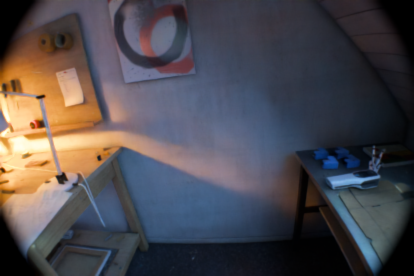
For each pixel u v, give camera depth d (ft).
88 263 3.739
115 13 2.967
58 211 2.262
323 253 4.079
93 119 3.704
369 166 2.498
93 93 3.498
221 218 4.512
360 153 3.101
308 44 2.971
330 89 3.202
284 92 3.301
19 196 2.499
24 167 3.515
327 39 2.907
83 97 3.545
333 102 3.281
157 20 2.972
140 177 4.260
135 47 3.159
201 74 3.309
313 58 3.044
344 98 3.233
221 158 3.899
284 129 3.553
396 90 2.853
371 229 1.726
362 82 3.094
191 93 3.449
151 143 3.907
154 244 4.998
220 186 4.163
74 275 3.446
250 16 2.900
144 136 3.861
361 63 2.980
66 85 3.474
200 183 4.178
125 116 3.730
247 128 3.609
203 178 4.122
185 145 3.858
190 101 3.506
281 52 3.061
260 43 3.041
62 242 4.339
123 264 3.733
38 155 4.073
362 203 2.078
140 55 3.204
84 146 4.087
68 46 3.098
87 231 4.677
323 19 2.800
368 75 3.037
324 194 2.384
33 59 3.324
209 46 3.127
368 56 2.827
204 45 3.128
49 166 3.426
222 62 3.205
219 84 3.347
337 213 2.052
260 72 3.212
